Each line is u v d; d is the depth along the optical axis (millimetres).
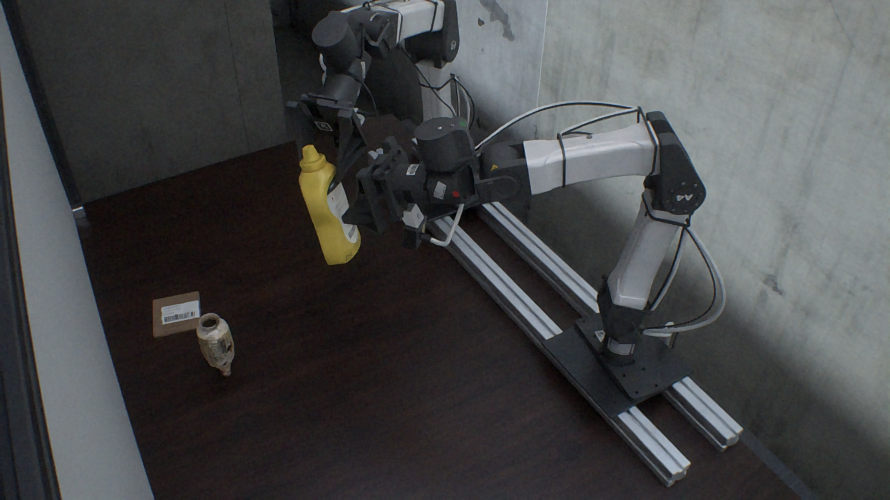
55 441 480
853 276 1512
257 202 1660
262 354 1294
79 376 743
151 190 1702
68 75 1617
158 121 1808
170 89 1774
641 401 1157
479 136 2896
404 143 1864
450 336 1332
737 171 1737
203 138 1904
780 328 1764
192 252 1519
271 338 1325
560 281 1400
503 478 1097
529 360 1286
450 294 1420
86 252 1519
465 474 1103
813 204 1556
